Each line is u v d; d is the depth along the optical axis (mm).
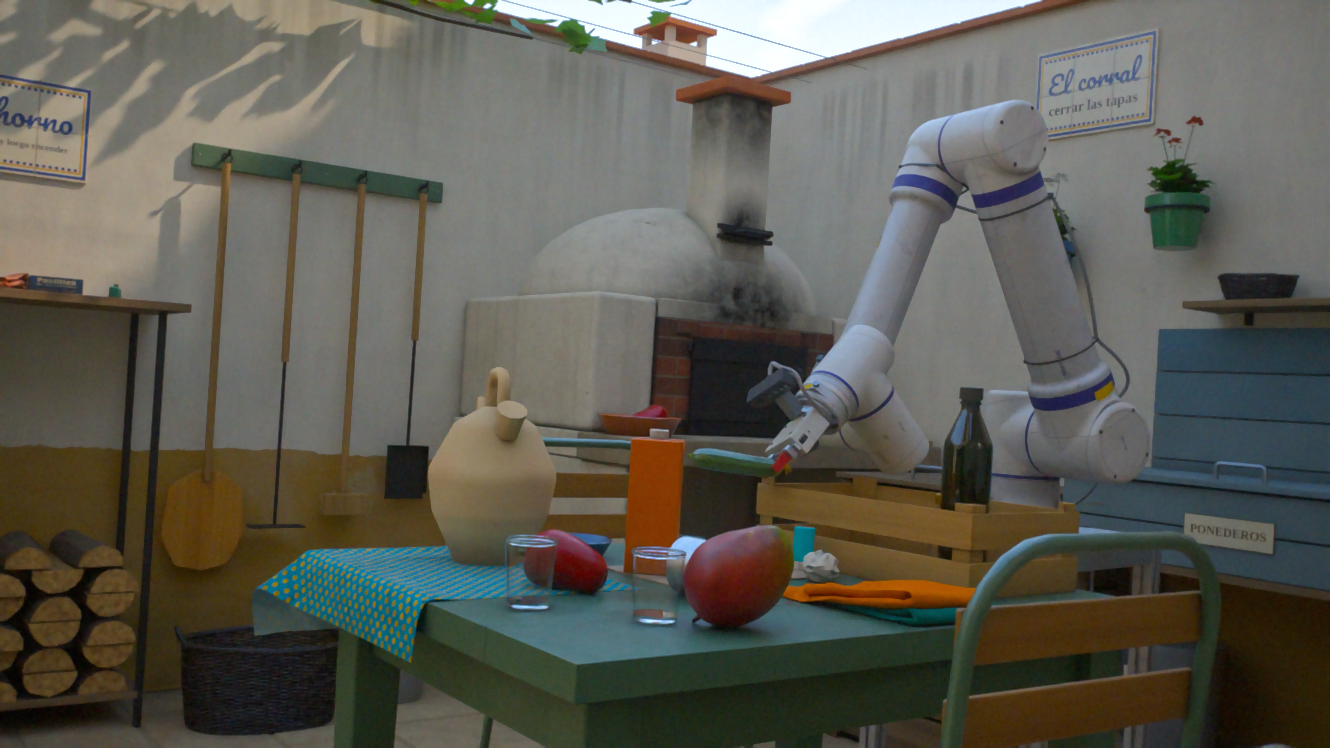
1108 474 2275
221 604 3842
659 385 3742
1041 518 1784
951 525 1713
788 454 1963
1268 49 3288
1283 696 3163
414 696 3781
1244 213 3316
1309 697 3110
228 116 3813
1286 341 3188
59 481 3559
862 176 4512
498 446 1709
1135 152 3597
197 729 3336
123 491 3622
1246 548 2831
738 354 3898
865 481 2164
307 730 3416
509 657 1268
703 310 3847
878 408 2073
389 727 1729
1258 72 3306
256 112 3864
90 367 3601
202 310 3784
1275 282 3212
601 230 3971
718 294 3914
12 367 3479
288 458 3955
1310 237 3171
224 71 3803
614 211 4670
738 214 3997
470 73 4300
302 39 3945
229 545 3787
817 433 1979
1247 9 3342
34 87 3484
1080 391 2268
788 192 4843
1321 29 3178
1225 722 3282
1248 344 3270
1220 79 3394
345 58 4032
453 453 1717
